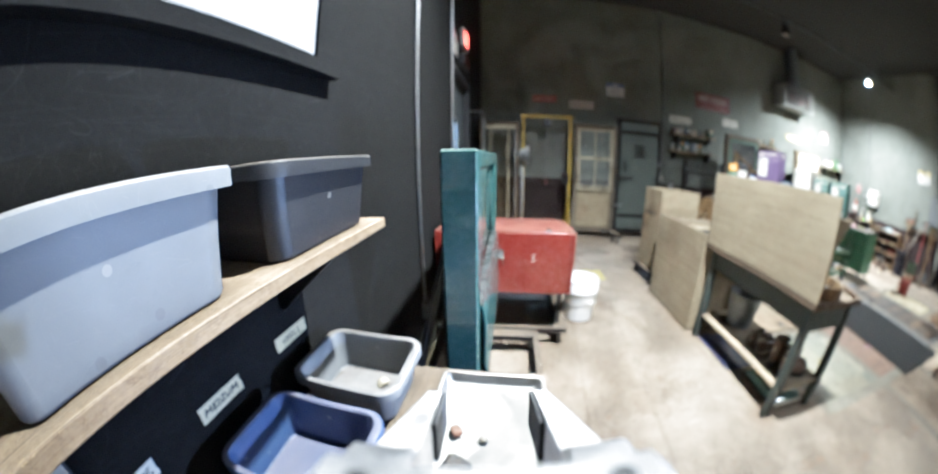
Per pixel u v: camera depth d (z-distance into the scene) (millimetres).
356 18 851
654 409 1462
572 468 57
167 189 172
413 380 743
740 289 1898
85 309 102
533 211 5669
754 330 1592
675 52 4440
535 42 4770
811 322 966
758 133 4584
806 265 996
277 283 328
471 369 933
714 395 1458
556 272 2055
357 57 912
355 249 1029
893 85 1923
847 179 4071
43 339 60
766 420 1136
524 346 2192
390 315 1368
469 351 913
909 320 1243
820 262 899
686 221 2538
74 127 149
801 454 815
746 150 4742
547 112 5128
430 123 1953
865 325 1565
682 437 1223
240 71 445
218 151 433
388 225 1331
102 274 120
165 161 320
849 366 1210
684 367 1775
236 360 480
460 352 918
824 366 1024
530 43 4786
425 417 107
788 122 4347
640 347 2073
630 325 2387
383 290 1287
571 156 5306
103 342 116
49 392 55
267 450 438
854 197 3885
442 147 2352
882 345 1189
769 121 4452
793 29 2909
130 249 147
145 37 219
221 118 426
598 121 5061
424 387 719
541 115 4750
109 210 118
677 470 1039
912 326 1131
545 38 4725
